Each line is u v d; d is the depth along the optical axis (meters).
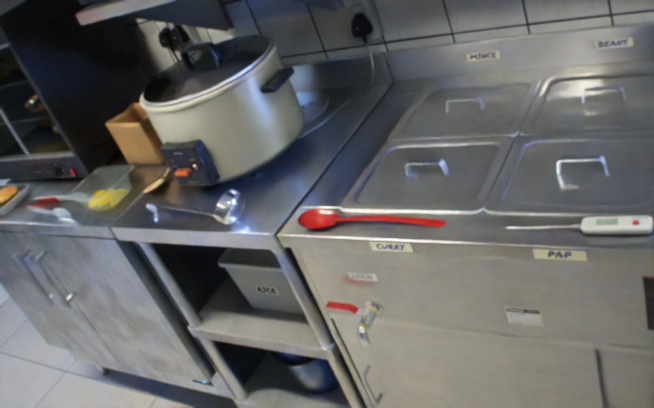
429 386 1.589
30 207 2.059
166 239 1.666
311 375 1.993
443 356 1.489
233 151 1.607
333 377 2.013
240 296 2.006
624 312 1.156
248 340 1.846
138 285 1.897
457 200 1.314
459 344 1.435
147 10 1.778
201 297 2.067
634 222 1.059
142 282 1.876
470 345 1.420
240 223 1.537
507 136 1.431
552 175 1.271
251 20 1.998
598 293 1.157
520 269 1.208
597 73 1.517
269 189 1.620
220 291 2.064
